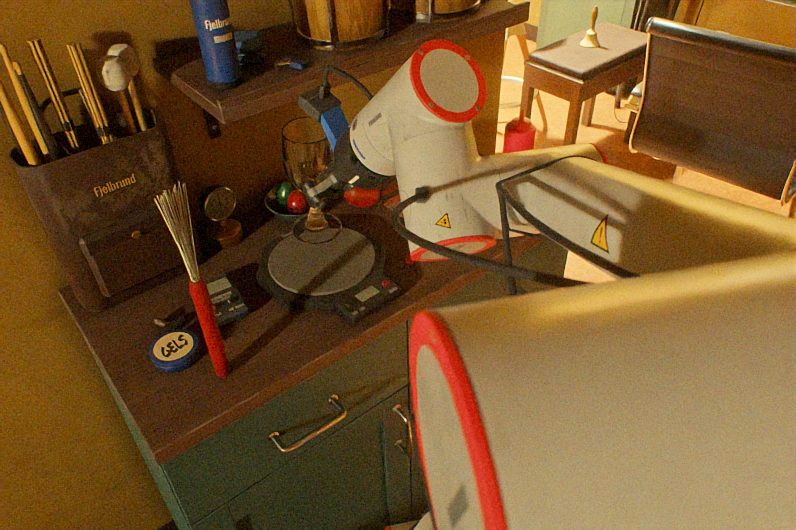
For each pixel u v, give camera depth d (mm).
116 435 1316
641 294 195
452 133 565
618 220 413
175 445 839
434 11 1061
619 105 3393
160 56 986
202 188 1154
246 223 1207
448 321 190
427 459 244
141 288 1051
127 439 1341
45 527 1320
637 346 174
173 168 989
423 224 557
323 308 1011
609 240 418
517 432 158
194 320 1008
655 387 166
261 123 1165
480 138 1585
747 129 1904
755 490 159
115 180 932
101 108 881
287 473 1051
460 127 572
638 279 210
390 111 590
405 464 1305
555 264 1286
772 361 171
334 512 1232
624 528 153
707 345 174
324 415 1035
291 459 1045
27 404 1149
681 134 2053
